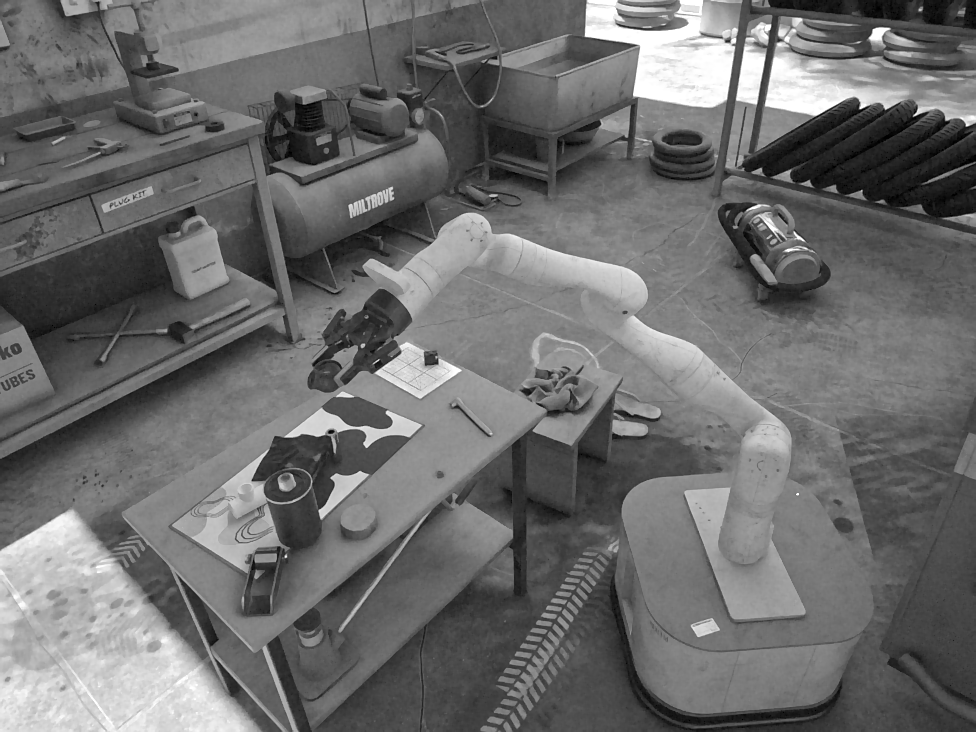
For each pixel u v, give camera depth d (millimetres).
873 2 2981
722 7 6703
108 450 2343
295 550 1224
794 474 2161
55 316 2676
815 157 3338
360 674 1467
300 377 2634
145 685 1674
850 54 6020
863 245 3331
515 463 1579
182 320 2638
